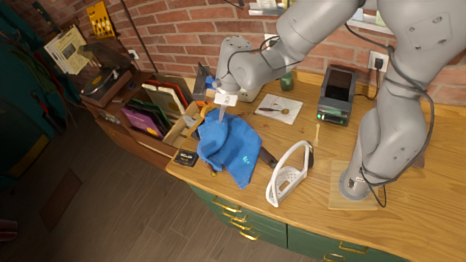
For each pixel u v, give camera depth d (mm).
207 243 1503
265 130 888
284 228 841
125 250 1564
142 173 2064
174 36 1206
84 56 1781
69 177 2276
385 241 491
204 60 1253
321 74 929
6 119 2336
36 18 1981
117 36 1395
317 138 759
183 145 943
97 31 1465
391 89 317
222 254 1424
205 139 824
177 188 1870
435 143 621
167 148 1357
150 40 1332
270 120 914
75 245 1650
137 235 1646
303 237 834
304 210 649
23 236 1851
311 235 760
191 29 1104
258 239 1441
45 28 2071
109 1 1181
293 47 371
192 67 1357
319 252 966
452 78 579
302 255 1280
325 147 770
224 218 1297
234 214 1056
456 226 463
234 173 796
